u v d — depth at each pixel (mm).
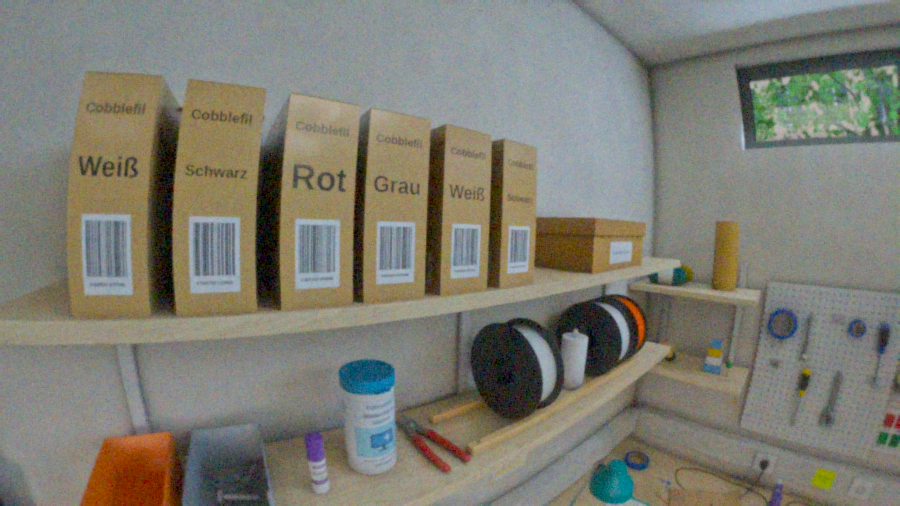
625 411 1310
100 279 189
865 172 681
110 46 300
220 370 430
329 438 502
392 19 584
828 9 611
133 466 288
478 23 717
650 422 1266
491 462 470
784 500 740
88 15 266
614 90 1127
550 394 590
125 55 317
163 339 216
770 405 895
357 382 414
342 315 320
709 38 1010
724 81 1085
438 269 407
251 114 265
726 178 1114
